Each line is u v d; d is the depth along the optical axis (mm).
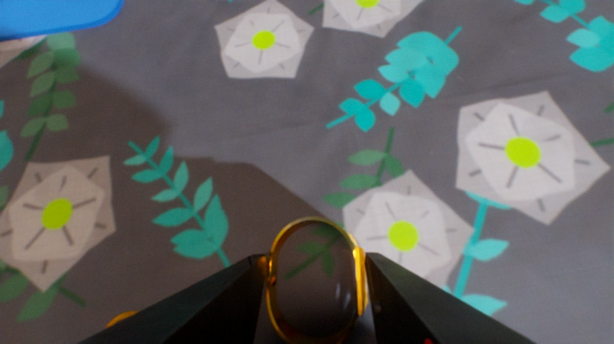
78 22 200
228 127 170
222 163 163
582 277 133
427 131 161
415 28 184
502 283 134
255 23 194
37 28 201
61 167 170
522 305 131
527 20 180
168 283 145
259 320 136
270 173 159
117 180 164
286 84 177
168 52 191
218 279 89
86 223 158
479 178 150
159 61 189
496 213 144
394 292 77
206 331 66
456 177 151
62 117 181
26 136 178
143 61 190
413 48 179
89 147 172
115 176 165
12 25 203
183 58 189
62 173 168
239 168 162
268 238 148
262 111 172
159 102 179
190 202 157
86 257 152
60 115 181
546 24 178
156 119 175
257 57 185
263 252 146
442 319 56
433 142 159
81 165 169
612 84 162
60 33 203
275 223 150
